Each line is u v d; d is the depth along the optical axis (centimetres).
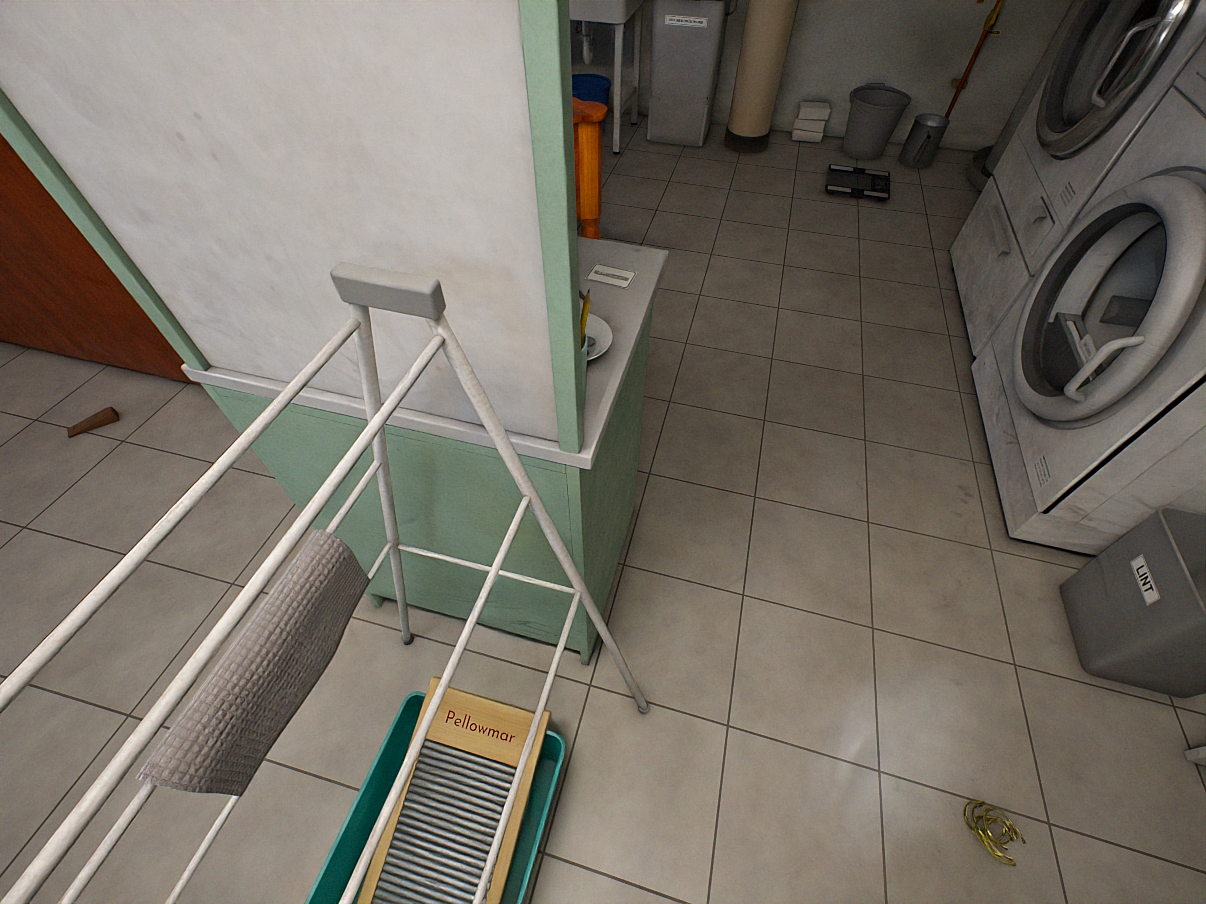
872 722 117.0
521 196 43.0
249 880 99.5
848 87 293.8
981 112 287.7
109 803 106.7
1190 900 100.2
